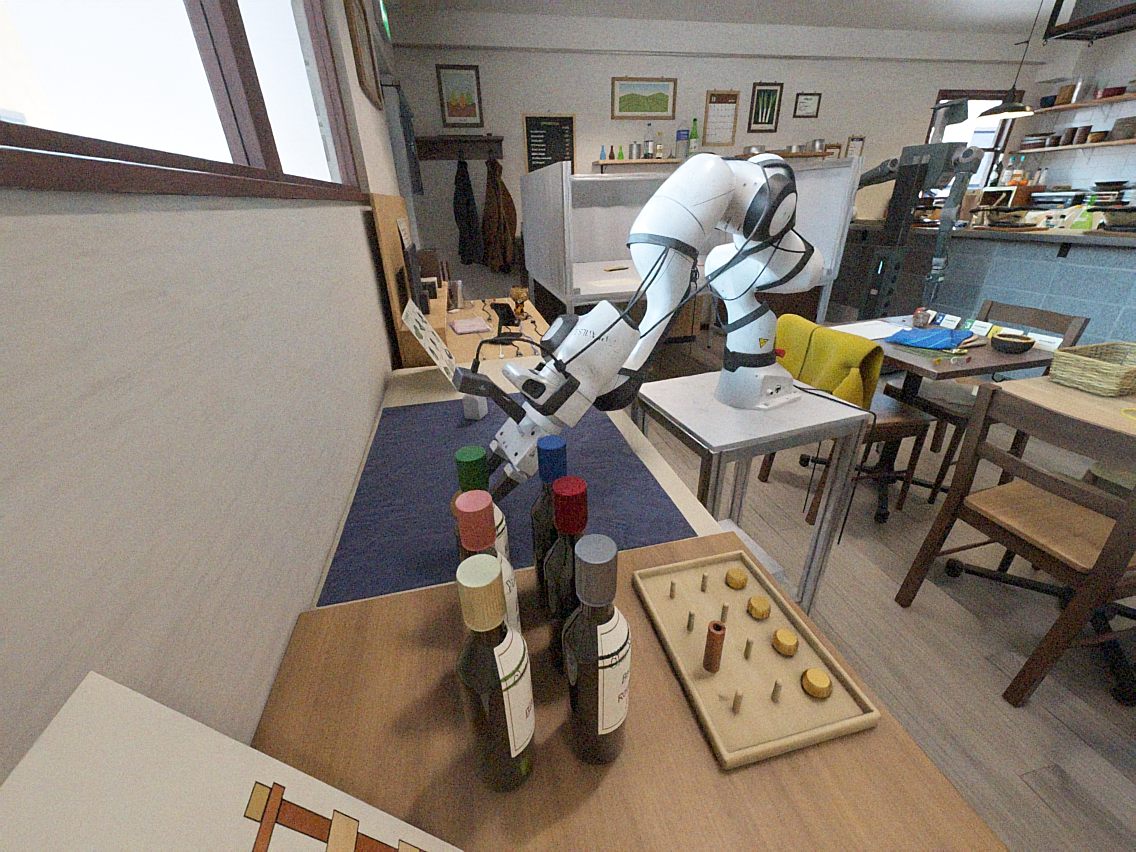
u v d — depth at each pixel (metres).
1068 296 2.962
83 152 0.385
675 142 3.952
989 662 1.349
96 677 0.215
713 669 0.497
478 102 3.497
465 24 3.211
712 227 0.701
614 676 0.373
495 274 4.072
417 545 0.737
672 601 0.590
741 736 0.441
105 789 0.197
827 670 0.499
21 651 0.258
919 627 1.462
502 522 0.521
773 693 0.467
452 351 1.770
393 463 0.973
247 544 0.504
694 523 0.767
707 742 0.442
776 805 0.395
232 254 0.552
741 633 0.544
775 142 4.143
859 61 4.017
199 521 0.426
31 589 0.267
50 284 0.304
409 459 0.987
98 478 0.322
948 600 1.554
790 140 4.165
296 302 0.743
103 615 0.312
